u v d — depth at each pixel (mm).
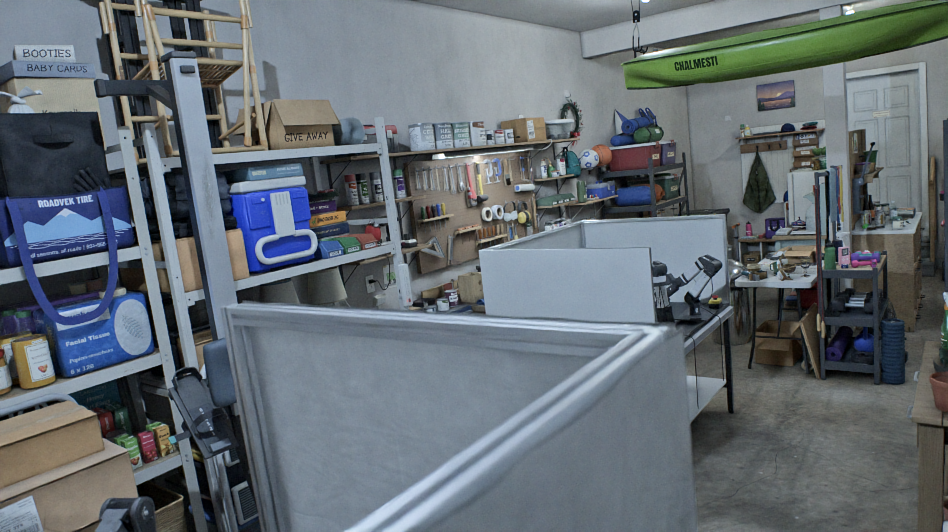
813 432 3956
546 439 583
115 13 2916
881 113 7832
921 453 2073
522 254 3664
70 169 2342
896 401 4232
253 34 3645
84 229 2329
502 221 5490
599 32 6547
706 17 5895
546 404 663
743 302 5743
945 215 2642
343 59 4170
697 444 3997
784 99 8366
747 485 3453
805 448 3770
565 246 4662
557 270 3544
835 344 4785
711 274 3850
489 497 505
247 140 2872
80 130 2368
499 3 5055
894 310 5228
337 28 4129
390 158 4508
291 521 1567
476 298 4516
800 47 3371
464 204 5084
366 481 1357
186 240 2652
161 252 2698
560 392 689
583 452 630
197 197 2201
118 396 2828
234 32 3550
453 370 1151
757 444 3897
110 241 2362
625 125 6851
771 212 8750
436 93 4891
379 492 1341
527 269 3663
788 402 4441
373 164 4381
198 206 2204
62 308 2331
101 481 1827
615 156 6882
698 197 9318
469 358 1130
